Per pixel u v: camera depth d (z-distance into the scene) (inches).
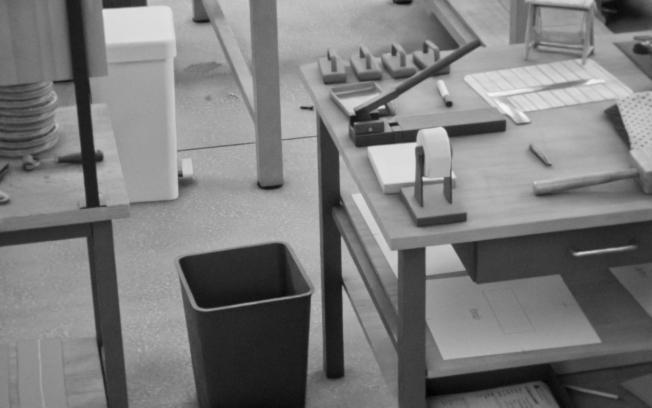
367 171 145.19
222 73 262.86
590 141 149.66
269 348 166.51
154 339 189.84
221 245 210.20
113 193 147.09
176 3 293.34
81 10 136.66
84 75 139.15
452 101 158.79
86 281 202.62
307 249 208.63
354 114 151.08
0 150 154.39
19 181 149.83
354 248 163.49
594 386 156.86
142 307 196.52
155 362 185.34
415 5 289.17
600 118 154.24
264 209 219.07
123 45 210.56
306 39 275.54
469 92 160.69
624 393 155.65
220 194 223.48
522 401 154.37
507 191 140.89
